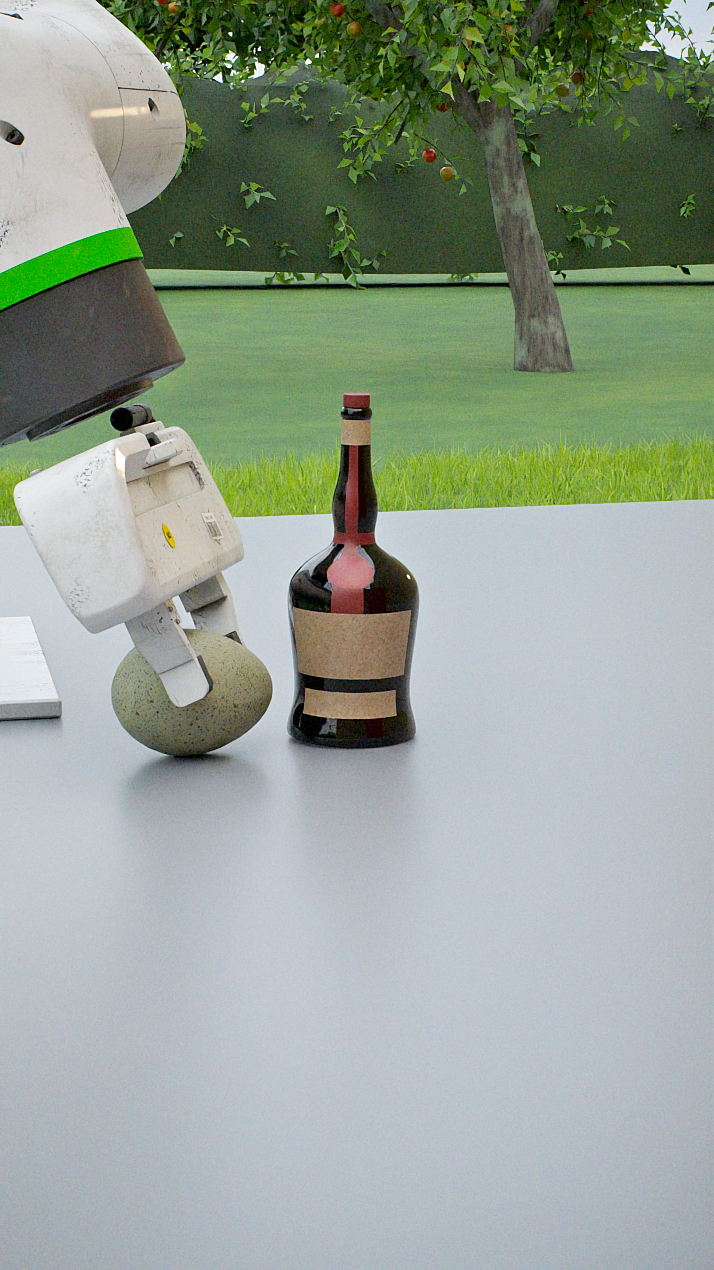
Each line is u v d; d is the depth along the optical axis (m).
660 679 1.411
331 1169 0.718
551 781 1.176
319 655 1.247
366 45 13.810
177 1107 0.769
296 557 1.894
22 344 1.182
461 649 1.511
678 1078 0.786
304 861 1.045
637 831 1.084
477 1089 0.780
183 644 1.185
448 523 2.068
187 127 13.784
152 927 0.956
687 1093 0.773
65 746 1.268
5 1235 0.677
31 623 1.563
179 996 0.874
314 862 1.043
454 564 1.846
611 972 0.892
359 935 0.941
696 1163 0.718
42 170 1.182
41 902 0.992
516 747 1.248
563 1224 0.678
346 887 1.005
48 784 1.188
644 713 1.322
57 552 1.142
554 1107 0.763
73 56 1.237
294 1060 0.808
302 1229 0.678
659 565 1.825
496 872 1.024
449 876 1.019
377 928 0.950
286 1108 0.766
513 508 2.155
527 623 1.596
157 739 1.220
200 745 1.225
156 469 1.228
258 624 1.609
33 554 1.933
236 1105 0.770
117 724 1.317
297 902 0.986
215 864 1.043
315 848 1.065
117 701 1.221
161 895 0.999
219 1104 0.771
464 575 1.794
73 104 1.214
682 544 1.927
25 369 1.183
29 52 1.198
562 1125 0.749
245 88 21.396
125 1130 0.751
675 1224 0.677
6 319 1.181
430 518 2.100
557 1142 0.736
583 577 1.776
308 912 0.972
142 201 1.354
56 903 0.990
